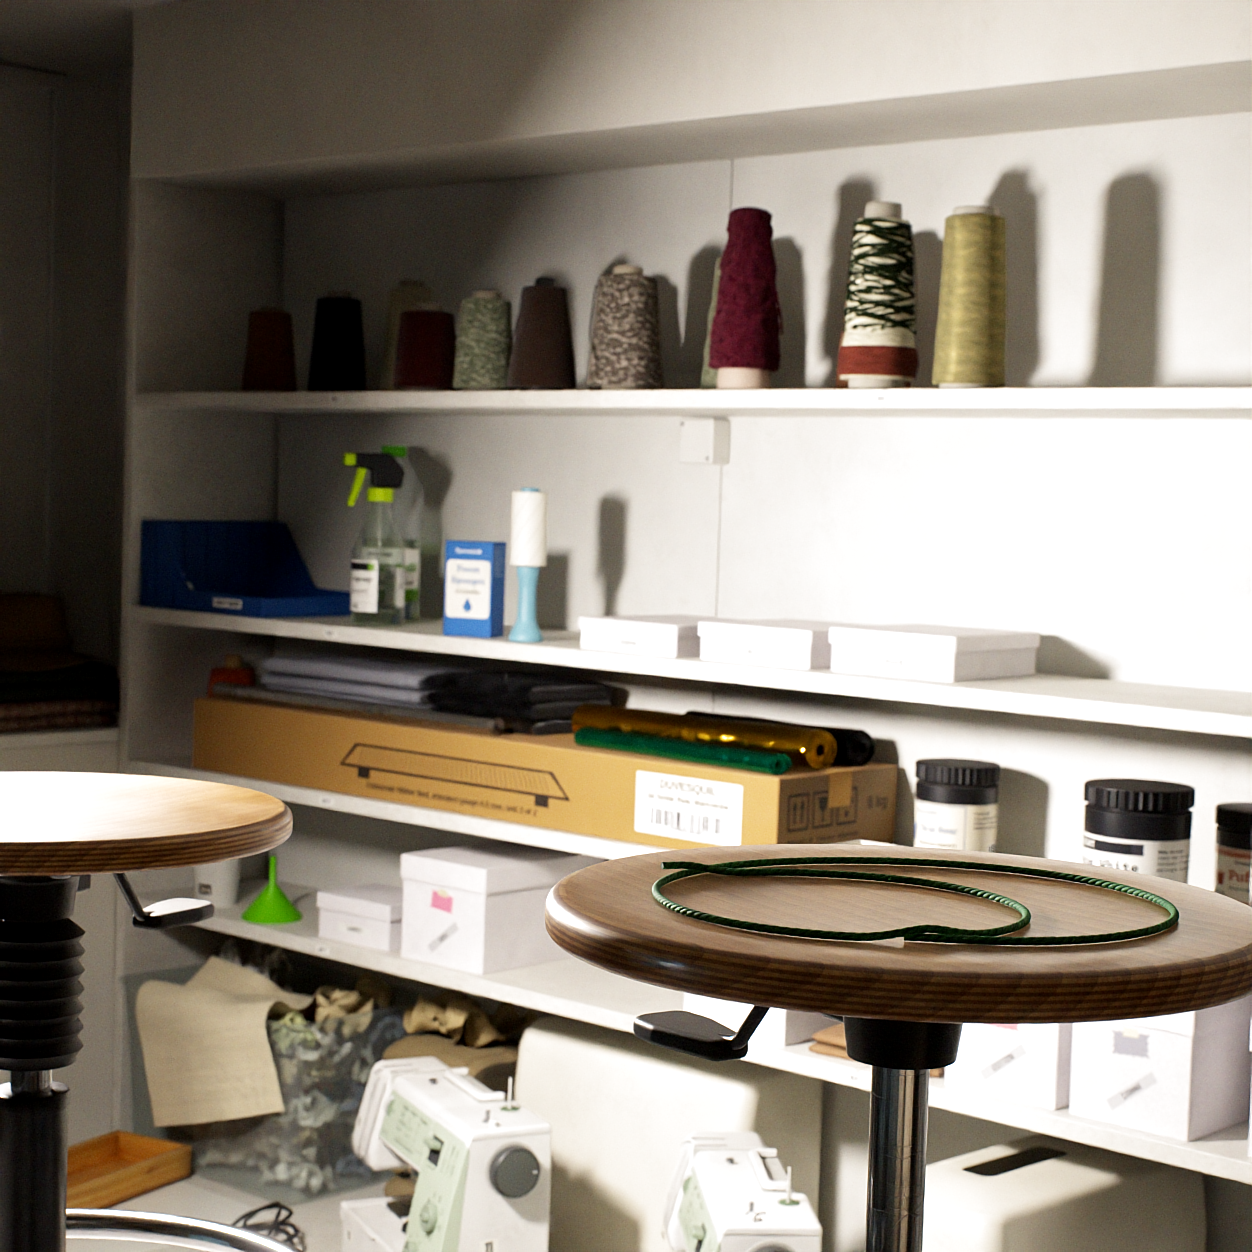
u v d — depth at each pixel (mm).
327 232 3819
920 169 3026
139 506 3729
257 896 3785
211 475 3832
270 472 3924
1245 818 2597
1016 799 2952
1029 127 2886
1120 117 2789
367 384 3762
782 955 950
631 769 3032
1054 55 2556
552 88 3069
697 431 3242
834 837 2962
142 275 3703
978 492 2979
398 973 3321
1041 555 2918
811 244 3149
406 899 3334
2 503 4099
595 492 3429
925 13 2669
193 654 3829
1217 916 1075
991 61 2611
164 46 3629
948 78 2650
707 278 3274
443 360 3321
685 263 3301
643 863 1172
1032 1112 2612
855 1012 930
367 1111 3214
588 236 3426
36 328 4127
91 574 4249
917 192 3030
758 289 2921
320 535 3850
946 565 3015
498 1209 2937
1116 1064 2562
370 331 3754
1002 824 2967
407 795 3325
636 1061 3148
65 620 3776
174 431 3770
